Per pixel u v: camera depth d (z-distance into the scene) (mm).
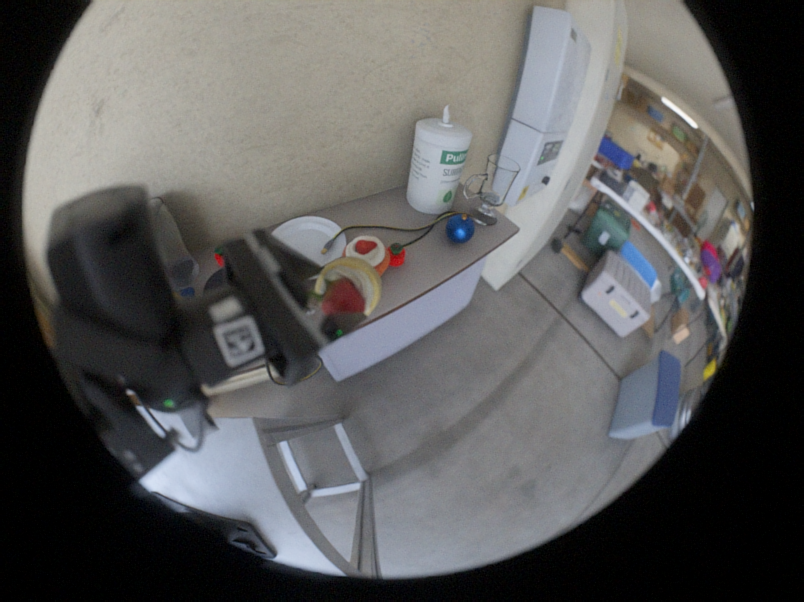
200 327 79
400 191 570
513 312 1277
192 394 61
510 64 520
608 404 577
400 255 384
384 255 335
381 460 604
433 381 953
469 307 1316
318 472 510
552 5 418
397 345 1019
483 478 470
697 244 809
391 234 450
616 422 400
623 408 440
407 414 810
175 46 152
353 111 396
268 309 109
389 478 521
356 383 929
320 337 111
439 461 593
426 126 407
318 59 300
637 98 2899
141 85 146
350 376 955
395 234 451
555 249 1702
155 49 130
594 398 666
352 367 895
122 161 178
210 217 348
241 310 103
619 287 960
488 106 585
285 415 730
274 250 142
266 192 395
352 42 307
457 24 366
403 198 548
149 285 51
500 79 540
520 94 560
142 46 109
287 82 298
